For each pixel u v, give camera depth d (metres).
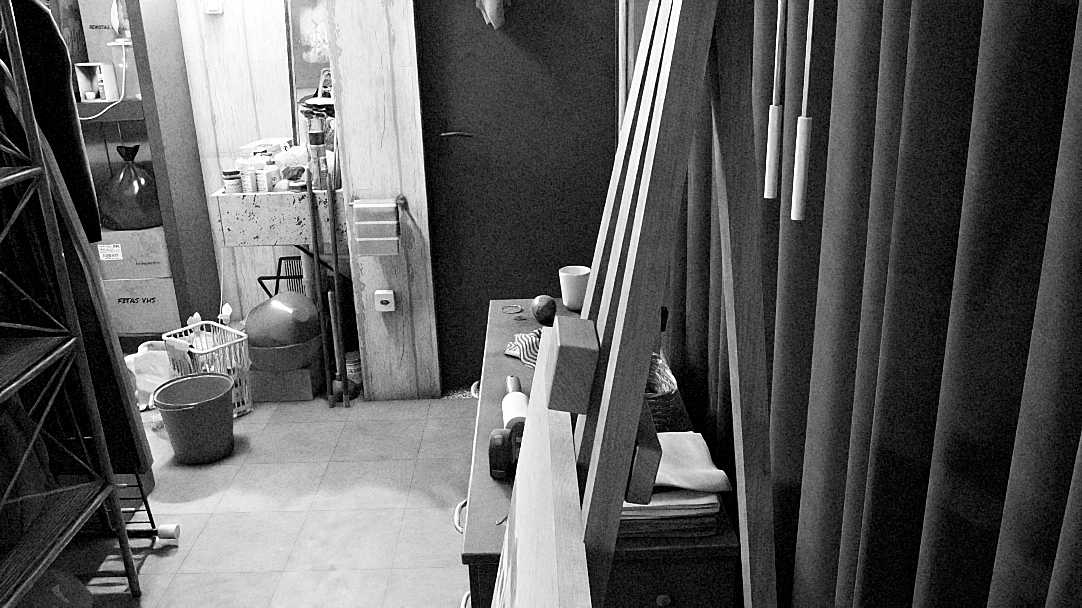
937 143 0.765
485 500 1.325
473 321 3.313
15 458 1.816
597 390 0.594
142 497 2.417
